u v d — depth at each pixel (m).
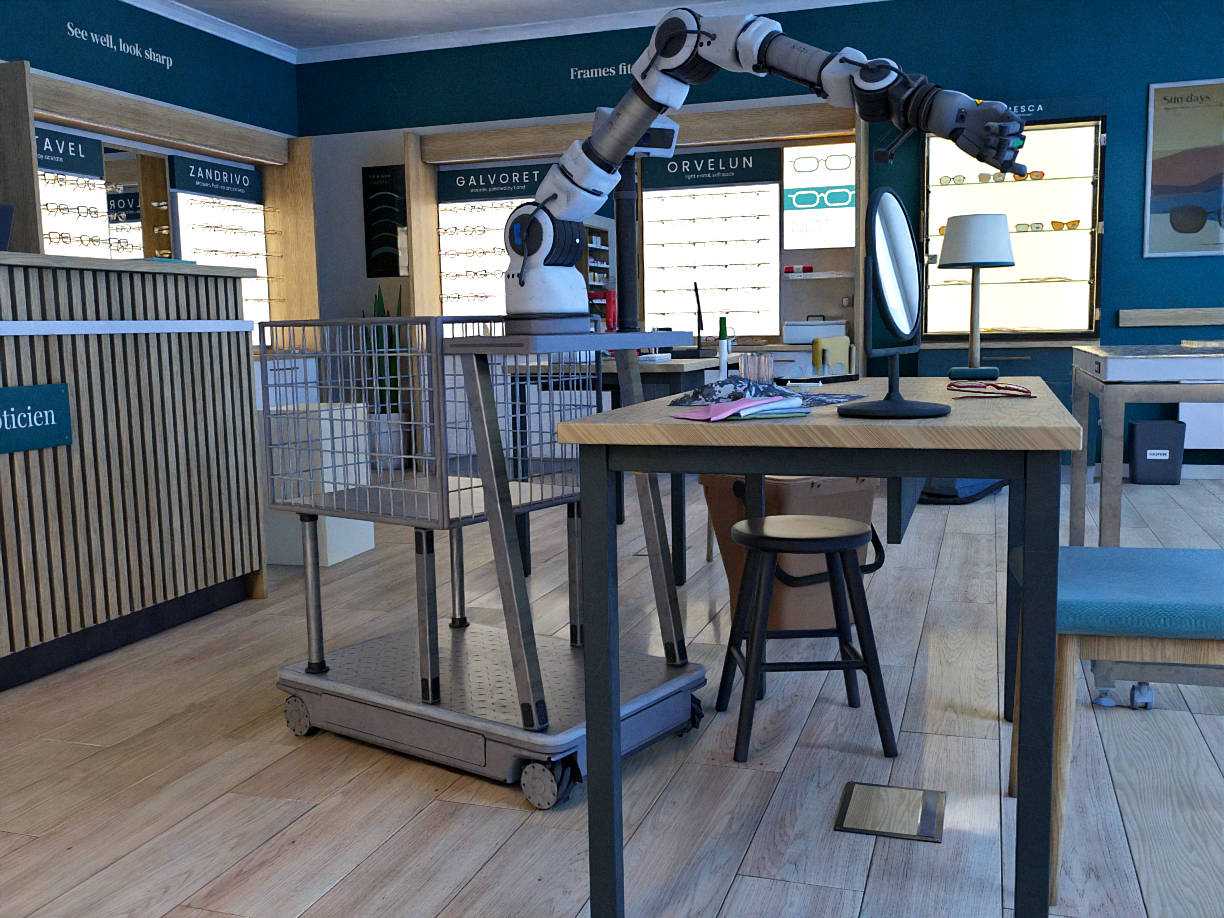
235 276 3.560
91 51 5.796
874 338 6.526
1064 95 6.059
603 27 6.781
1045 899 1.420
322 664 2.443
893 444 1.381
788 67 1.751
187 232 6.417
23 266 2.841
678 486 3.802
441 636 2.705
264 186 7.060
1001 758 2.283
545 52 6.932
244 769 2.309
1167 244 5.989
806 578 3.108
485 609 3.582
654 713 2.259
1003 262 2.282
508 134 6.794
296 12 6.533
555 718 2.121
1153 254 6.009
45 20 5.512
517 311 2.065
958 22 6.179
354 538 4.476
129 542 3.185
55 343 2.918
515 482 2.654
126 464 3.167
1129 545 4.366
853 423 1.415
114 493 3.126
